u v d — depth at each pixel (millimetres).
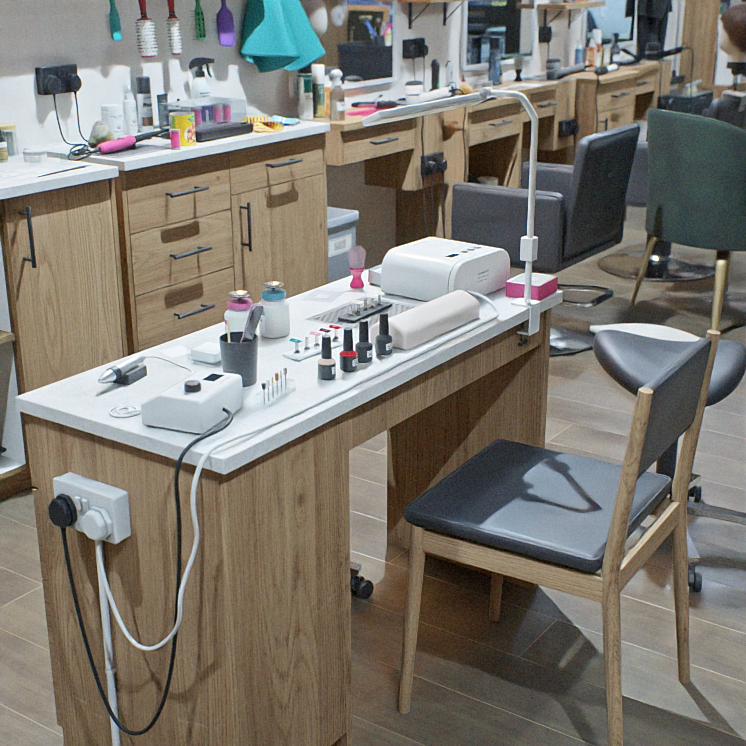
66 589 2145
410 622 2379
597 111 6340
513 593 2910
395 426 3033
